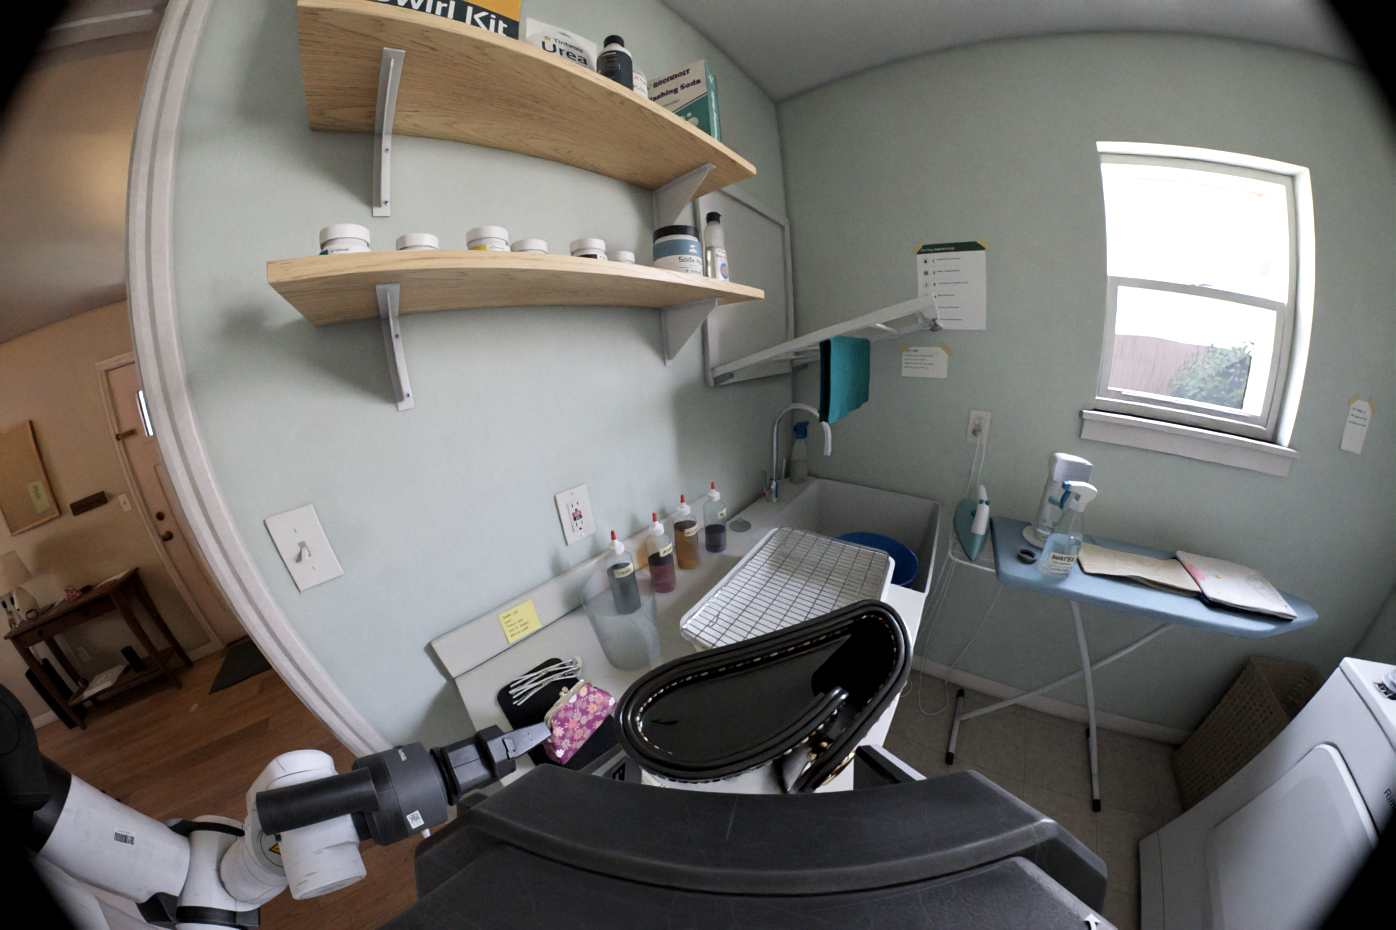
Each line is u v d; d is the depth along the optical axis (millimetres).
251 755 512
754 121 833
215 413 178
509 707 401
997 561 650
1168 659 458
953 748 802
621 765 78
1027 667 855
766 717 81
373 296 242
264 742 599
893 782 57
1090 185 428
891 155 761
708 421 901
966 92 529
